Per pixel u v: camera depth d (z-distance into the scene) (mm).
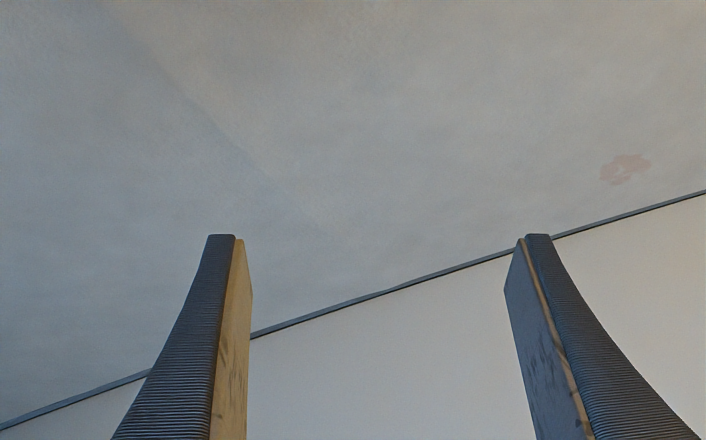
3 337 429
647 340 574
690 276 590
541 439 79
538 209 546
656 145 501
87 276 405
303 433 575
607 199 567
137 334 517
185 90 288
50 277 386
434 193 471
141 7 231
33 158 281
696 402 551
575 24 344
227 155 349
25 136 265
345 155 392
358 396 582
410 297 610
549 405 76
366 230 489
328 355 598
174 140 320
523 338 85
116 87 267
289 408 584
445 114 387
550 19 335
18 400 551
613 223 615
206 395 56
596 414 67
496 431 559
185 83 284
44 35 219
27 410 582
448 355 587
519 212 541
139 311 481
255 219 423
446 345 590
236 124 327
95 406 606
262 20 269
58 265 378
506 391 570
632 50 380
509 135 430
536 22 334
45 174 297
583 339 75
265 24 272
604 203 572
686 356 565
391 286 598
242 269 72
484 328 592
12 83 232
